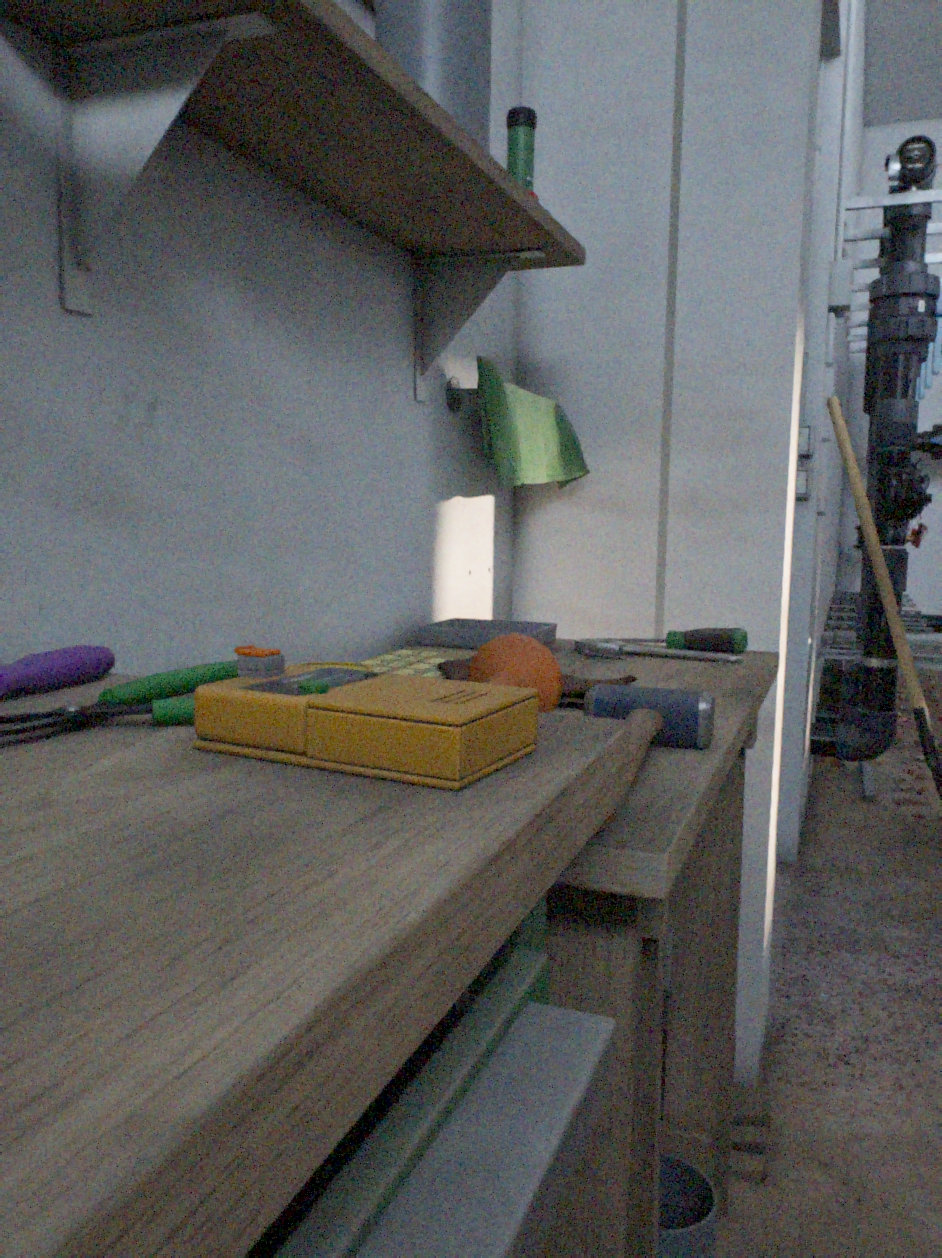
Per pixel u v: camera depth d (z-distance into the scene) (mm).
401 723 342
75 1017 185
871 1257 1276
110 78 699
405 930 229
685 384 1567
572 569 1668
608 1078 345
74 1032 179
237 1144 167
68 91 710
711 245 1530
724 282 1529
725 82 1498
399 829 296
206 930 223
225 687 382
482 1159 277
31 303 695
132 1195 142
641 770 675
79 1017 185
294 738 364
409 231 1149
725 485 1562
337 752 356
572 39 1573
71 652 518
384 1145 273
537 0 1587
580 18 1565
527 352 1655
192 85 676
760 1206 1367
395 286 1225
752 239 1508
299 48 695
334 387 1098
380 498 1220
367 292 1157
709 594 1589
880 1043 1794
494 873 285
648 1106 718
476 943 274
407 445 1283
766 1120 1529
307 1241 237
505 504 1654
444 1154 279
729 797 1127
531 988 370
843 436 2875
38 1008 188
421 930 237
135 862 265
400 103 787
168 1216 150
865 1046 1784
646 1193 734
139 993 194
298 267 1015
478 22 1013
